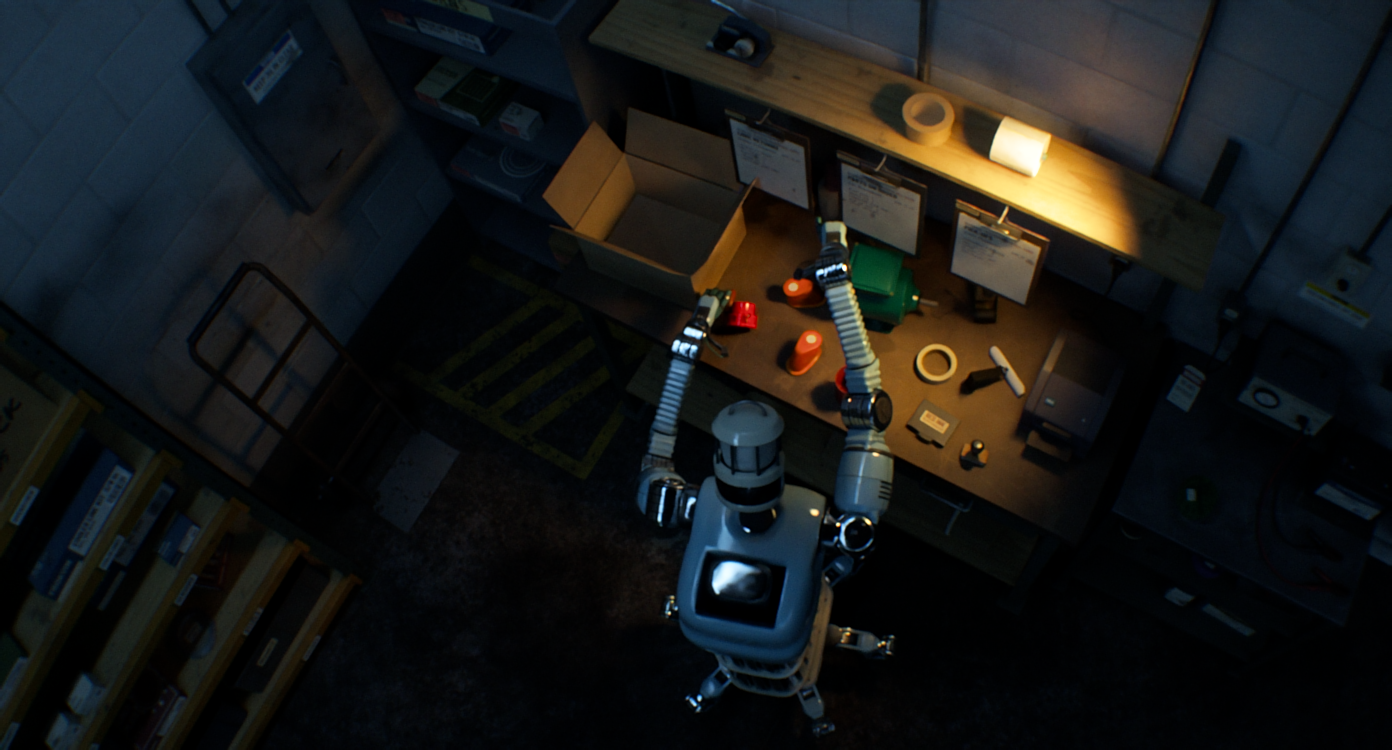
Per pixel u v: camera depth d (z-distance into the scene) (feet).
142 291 8.866
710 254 8.508
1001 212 8.938
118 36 7.353
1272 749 9.725
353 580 11.550
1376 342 7.209
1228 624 9.767
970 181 7.331
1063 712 10.319
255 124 8.793
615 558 11.707
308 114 9.361
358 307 12.069
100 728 8.311
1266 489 8.183
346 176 10.859
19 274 7.436
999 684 10.555
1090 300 9.041
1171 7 5.900
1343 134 5.812
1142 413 10.008
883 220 8.293
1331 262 6.860
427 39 9.555
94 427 8.213
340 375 10.773
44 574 7.345
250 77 8.466
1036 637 10.705
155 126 8.177
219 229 9.476
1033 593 10.911
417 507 12.244
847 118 7.692
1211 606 9.687
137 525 8.842
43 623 7.482
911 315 9.207
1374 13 4.886
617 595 11.525
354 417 12.897
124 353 8.951
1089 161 7.285
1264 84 5.932
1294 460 8.272
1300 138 6.103
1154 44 6.259
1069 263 8.983
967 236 7.814
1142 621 10.588
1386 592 10.184
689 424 12.269
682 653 11.162
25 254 7.412
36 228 7.416
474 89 10.646
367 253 11.784
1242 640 9.788
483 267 13.555
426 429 12.683
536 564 11.791
